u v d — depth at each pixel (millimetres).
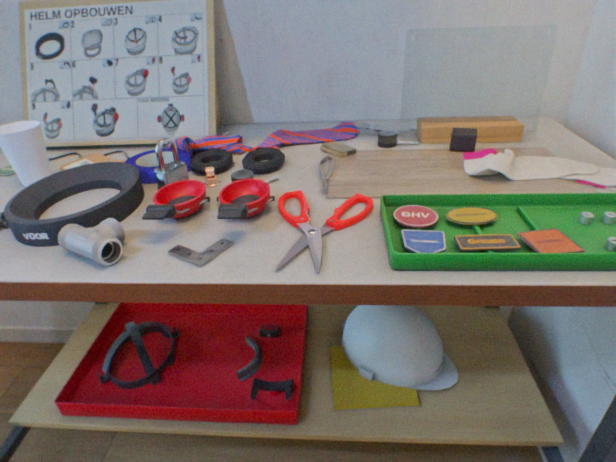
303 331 1093
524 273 469
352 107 1016
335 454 1122
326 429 904
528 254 459
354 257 512
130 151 893
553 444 857
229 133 969
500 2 876
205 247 548
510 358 1046
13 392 1344
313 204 639
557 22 888
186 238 570
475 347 1083
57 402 934
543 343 1104
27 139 703
